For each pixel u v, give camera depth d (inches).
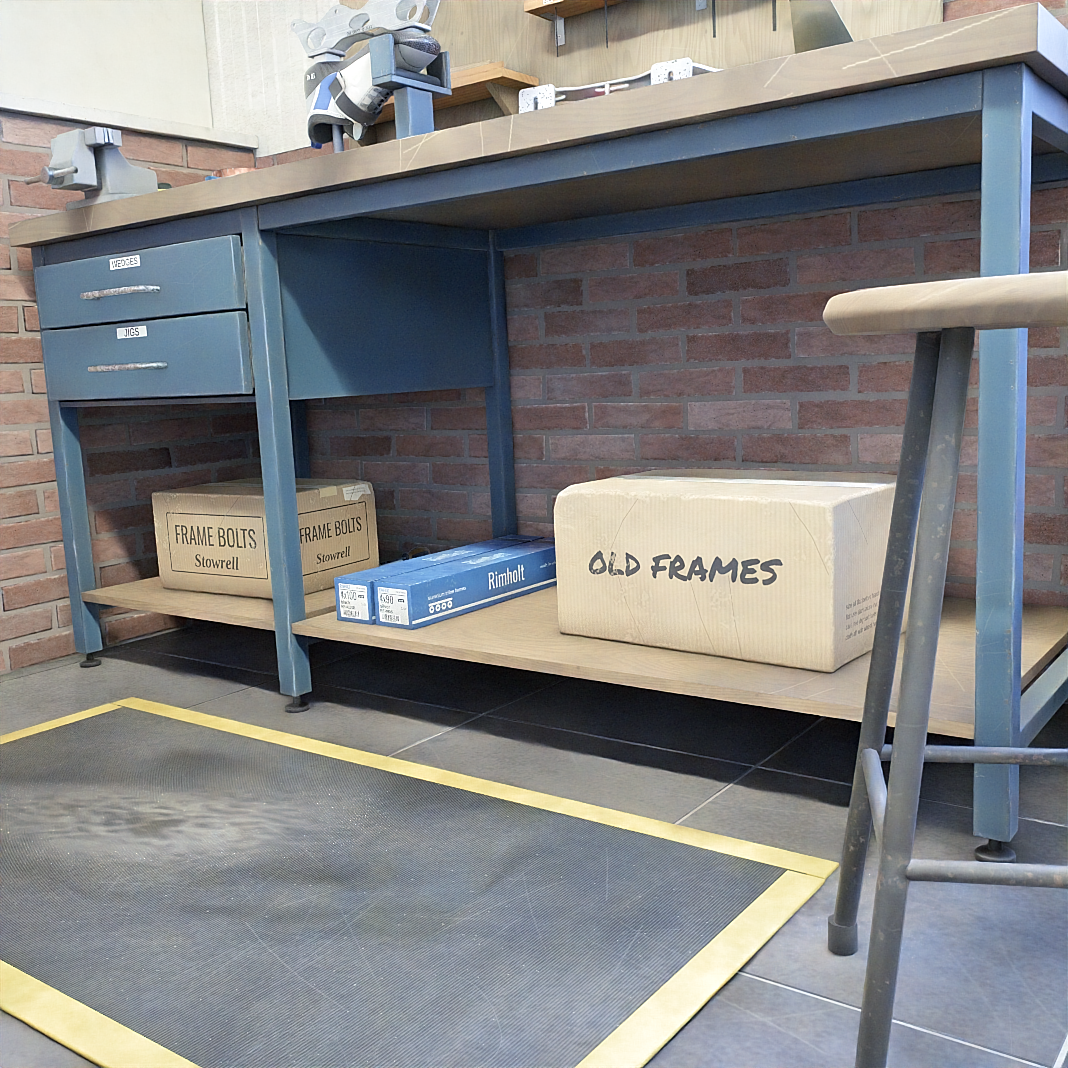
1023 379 46.49
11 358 89.66
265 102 105.84
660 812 56.90
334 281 77.62
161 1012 40.57
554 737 69.11
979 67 44.68
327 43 74.17
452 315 87.73
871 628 61.15
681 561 62.19
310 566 84.82
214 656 93.30
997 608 47.60
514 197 73.39
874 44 46.03
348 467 106.58
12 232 86.15
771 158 63.27
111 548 97.79
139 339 79.24
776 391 79.66
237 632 101.74
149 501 100.68
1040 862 49.51
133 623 99.89
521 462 94.26
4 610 90.34
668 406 84.99
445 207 76.46
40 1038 39.69
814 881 48.22
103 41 100.95
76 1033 39.47
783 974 41.55
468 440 97.30
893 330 30.35
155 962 44.09
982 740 48.81
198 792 62.07
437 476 99.94
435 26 90.99
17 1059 38.51
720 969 41.65
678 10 78.25
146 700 80.48
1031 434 70.02
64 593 94.40
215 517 85.45
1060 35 45.29
